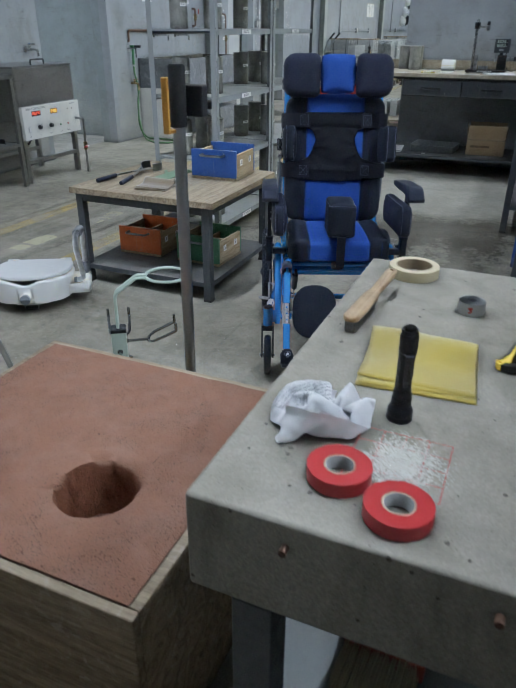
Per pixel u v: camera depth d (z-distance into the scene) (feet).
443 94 17.568
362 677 3.340
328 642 3.679
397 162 20.507
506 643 2.074
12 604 3.323
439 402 2.987
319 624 2.408
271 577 2.407
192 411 4.521
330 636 3.716
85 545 3.349
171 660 3.469
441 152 18.754
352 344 3.531
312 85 7.710
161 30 11.117
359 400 2.740
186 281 5.313
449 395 3.024
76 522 3.507
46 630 3.292
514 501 2.365
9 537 3.402
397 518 2.186
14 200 15.858
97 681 3.300
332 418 2.624
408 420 2.814
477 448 2.662
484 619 2.069
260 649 2.835
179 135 4.769
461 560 2.102
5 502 3.650
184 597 3.472
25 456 4.040
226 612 4.203
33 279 9.365
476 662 2.163
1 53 17.943
